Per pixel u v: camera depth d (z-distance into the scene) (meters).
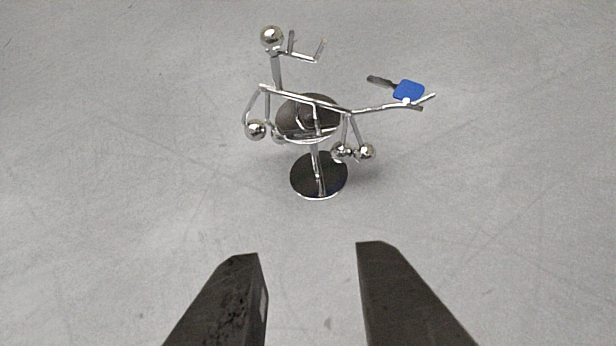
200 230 0.329
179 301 0.301
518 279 0.280
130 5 0.499
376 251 0.164
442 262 0.292
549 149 0.328
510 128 0.342
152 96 0.414
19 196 0.370
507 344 0.260
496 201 0.311
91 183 0.367
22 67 0.464
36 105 0.429
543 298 0.272
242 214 0.332
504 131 0.341
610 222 0.292
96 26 0.486
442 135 0.347
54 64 0.459
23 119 0.420
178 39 0.455
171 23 0.471
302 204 0.330
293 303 0.290
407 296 0.145
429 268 0.291
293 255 0.309
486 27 0.405
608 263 0.278
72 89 0.434
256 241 0.318
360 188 0.331
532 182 0.315
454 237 0.300
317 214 0.324
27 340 0.301
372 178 0.334
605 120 0.335
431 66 0.388
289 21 0.447
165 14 0.481
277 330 0.282
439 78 0.379
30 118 0.420
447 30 0.410
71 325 0.302
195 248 0.322
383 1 0.444
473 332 0.266
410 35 0.413
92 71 0.445
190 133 0.383
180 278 0.311
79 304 0.310
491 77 0.372
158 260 0.320
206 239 0.325
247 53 0.429
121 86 0.427
